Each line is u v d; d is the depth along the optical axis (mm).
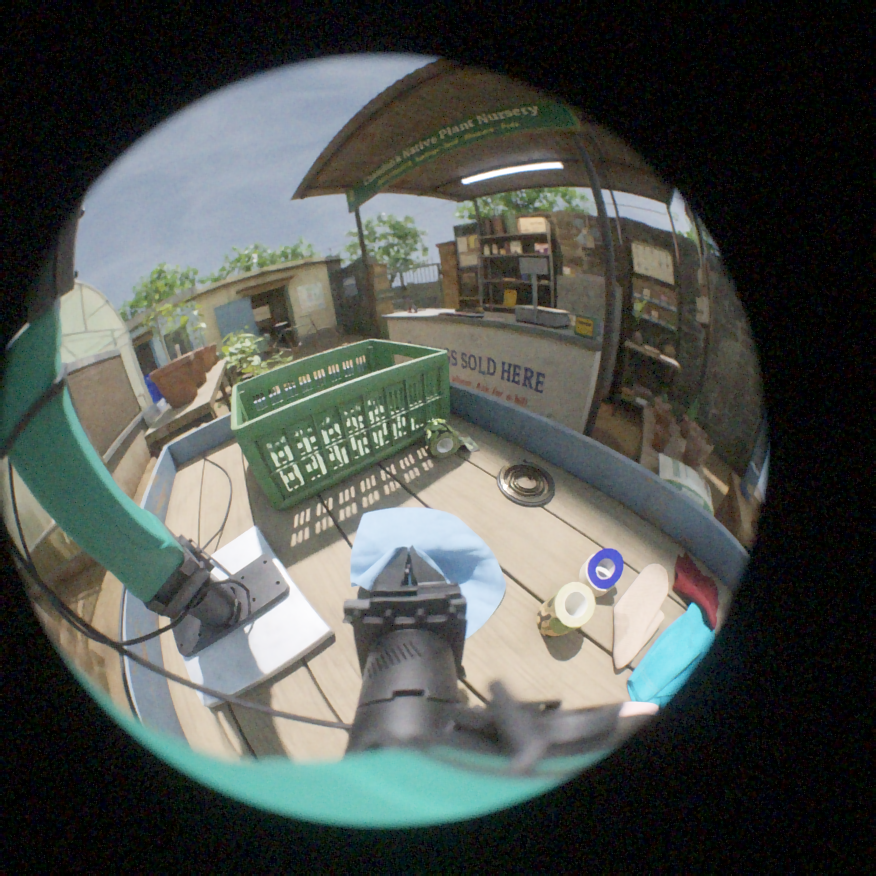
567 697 81
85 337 978
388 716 54
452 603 123
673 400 1196
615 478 257
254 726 92
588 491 298
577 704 66
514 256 2087
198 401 666
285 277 5320
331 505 379
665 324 948
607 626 126
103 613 497
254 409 541
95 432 1188
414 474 413
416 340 2005
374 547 252
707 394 688
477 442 461
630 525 216
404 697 65
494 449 434
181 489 461
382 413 605
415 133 615
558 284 1734
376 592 138
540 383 1204
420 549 239
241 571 252
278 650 174
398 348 550
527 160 737
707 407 723
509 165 928
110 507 68
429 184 1610
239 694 124
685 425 555
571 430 322
